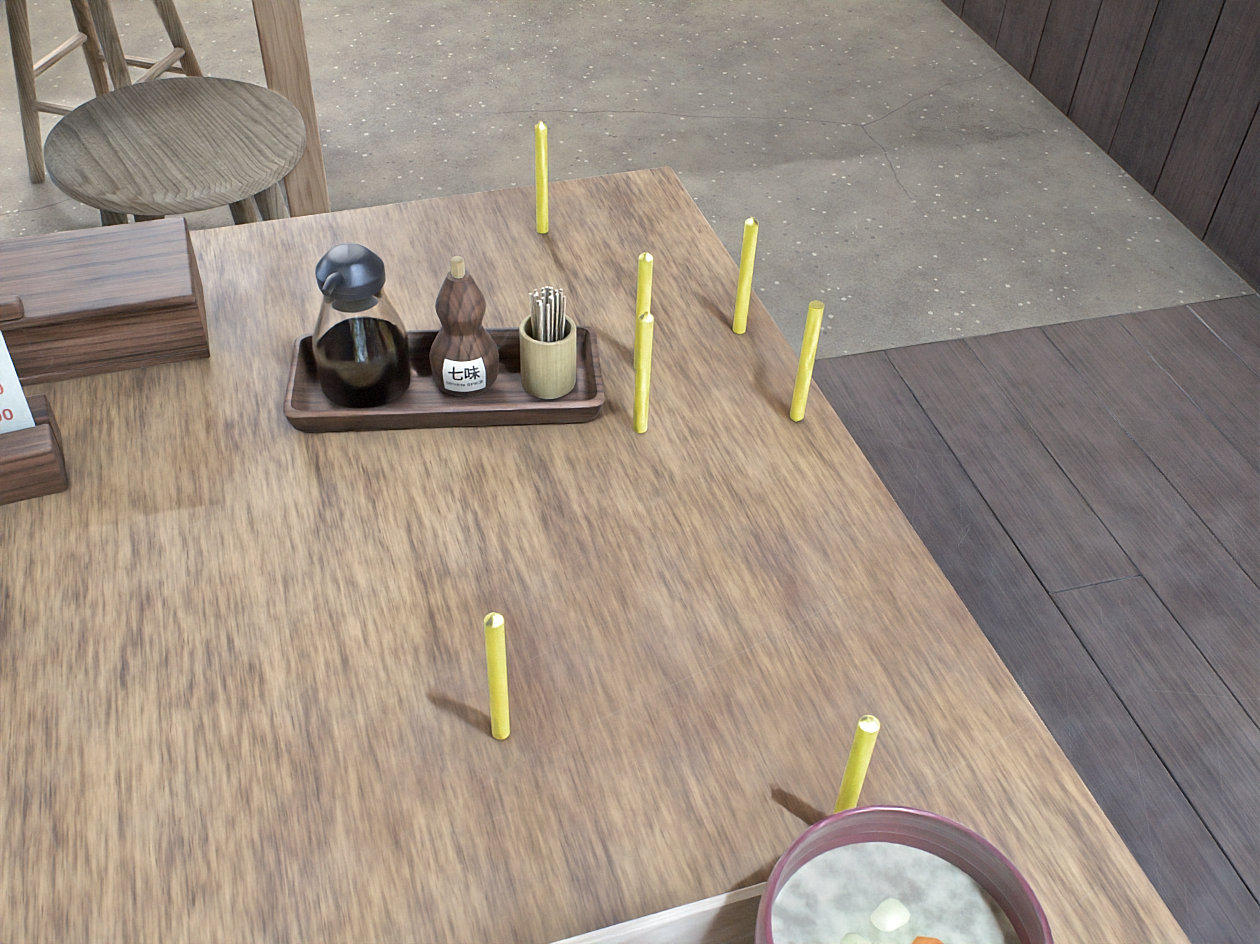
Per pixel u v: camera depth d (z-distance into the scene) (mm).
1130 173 2330
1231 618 1550
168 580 688
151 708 627
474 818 587
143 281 791
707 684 648
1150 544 1639
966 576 1588
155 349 814
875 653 667
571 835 582
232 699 632
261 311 870
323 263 733
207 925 545
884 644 671
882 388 1859
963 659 665
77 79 2489
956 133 2439
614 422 796
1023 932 498
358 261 729
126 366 816
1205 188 2143
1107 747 1405
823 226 2179
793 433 794
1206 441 1793
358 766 606
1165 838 1323
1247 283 2088
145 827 578
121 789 593
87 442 768
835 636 674
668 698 641
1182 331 1986
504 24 2737
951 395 1851
